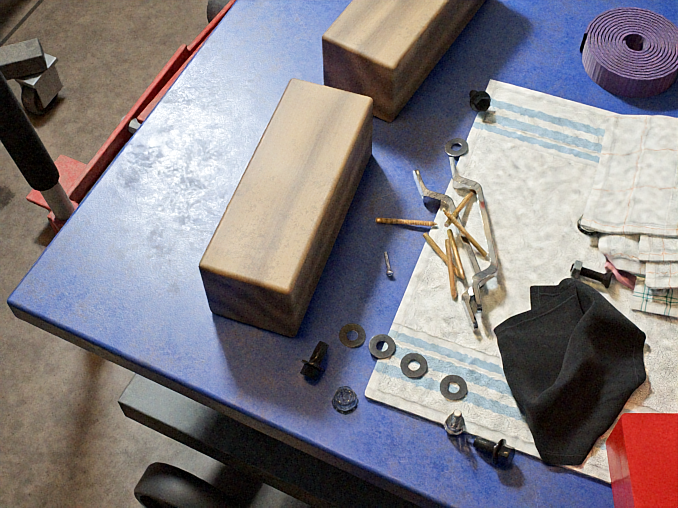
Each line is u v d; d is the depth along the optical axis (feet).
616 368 2.929
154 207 3.287
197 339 3.018
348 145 3.047
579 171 3.334
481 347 2.979
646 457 2.577
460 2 3.517
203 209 3.281
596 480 2.765
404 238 3.210
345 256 3.175
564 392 2.809
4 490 4.517
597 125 3.442
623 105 3.507
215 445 3.866
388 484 2.803
